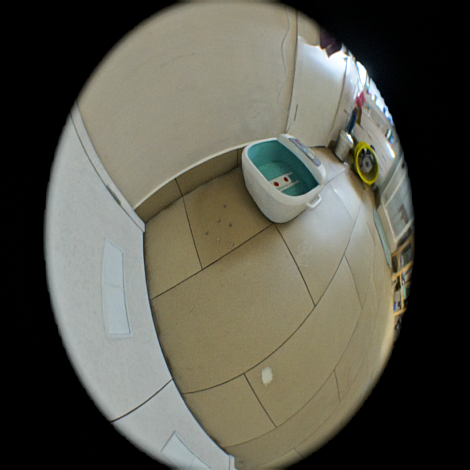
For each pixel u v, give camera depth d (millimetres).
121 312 156
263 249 366
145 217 418
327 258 330
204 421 136
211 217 423
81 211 77
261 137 456
